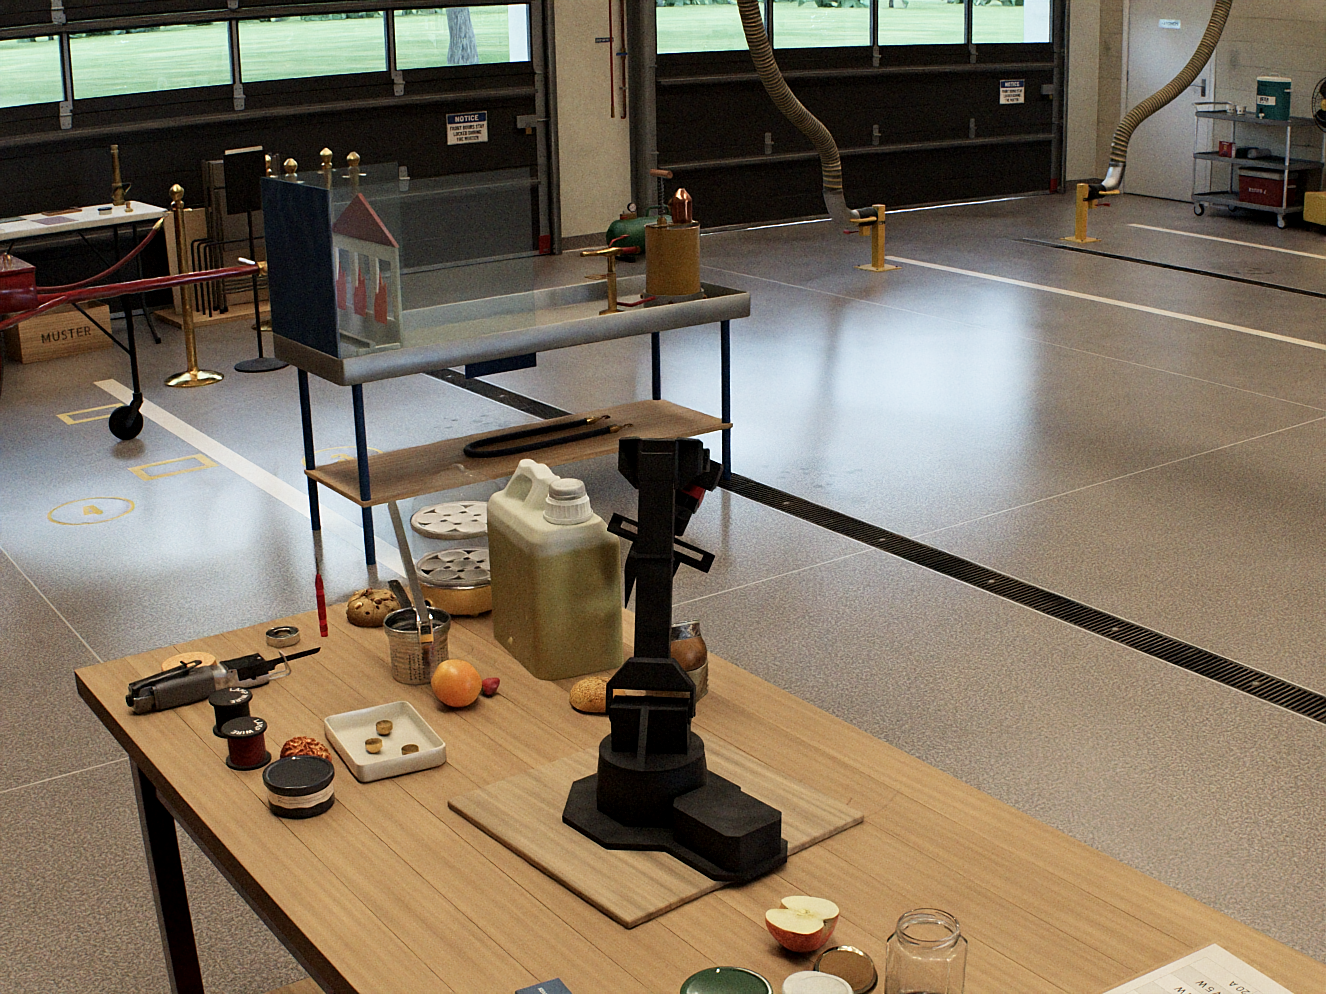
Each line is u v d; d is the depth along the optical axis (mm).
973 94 12896
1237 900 3209
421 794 1974
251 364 7947
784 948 1642
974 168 13116
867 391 7252
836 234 11624
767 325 8635
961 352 7969
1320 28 11868
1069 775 3765
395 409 7122
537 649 2280
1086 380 7402
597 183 11118
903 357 7879
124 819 3636
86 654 4562
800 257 10690
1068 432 6569
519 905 1731
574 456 5593
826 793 1958
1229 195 12710
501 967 1618
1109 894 1715
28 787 3781
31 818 3634
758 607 4825
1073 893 1720
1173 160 13370
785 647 4537
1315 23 11893
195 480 6177
